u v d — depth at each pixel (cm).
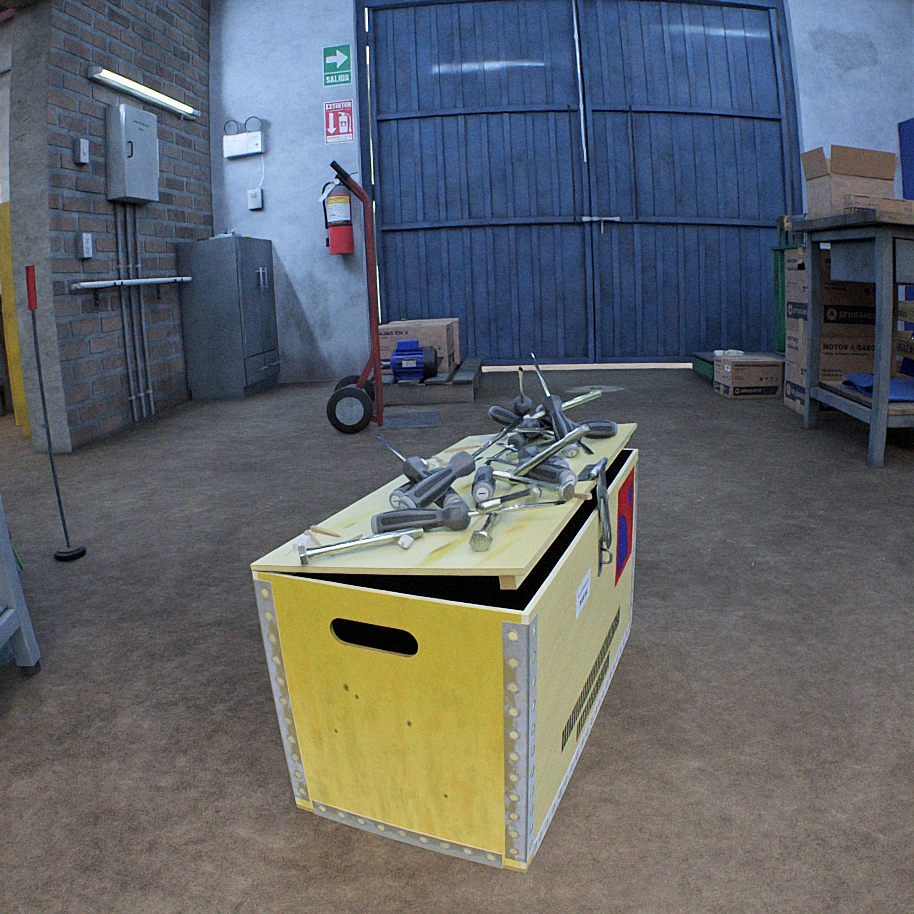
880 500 177.9
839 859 62.4
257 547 171.1
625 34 402.2
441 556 65.5
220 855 71.1
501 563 61.1
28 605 137.3
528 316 460.1
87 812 76.1
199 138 415.1
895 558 139.3
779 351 400.4
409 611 65.0
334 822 77.8
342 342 461.1
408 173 442.1
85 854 68.5
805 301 283.4
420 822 72.3
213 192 441.3
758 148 413.6
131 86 311.6
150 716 99.2
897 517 163.8
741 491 194.9
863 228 202.0
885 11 360.5
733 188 423.9
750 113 405.6
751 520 171.3
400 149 438.2
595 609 88.8
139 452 284.2
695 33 397.3
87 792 80.0
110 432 327.3
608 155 426.3
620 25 400.7
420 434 288.8
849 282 265.6
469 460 79.2
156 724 97.2
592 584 85.5
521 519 72.7
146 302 361.1
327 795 77.3
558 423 97.4
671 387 379.3
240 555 166.1
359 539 69.9
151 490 225.5
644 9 395.6
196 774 86.1
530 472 85.7
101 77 285.5
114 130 302.9
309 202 438.5
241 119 426.5
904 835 63.1
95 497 219.9
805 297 283.0
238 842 73.6
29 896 60.0
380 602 66.1
